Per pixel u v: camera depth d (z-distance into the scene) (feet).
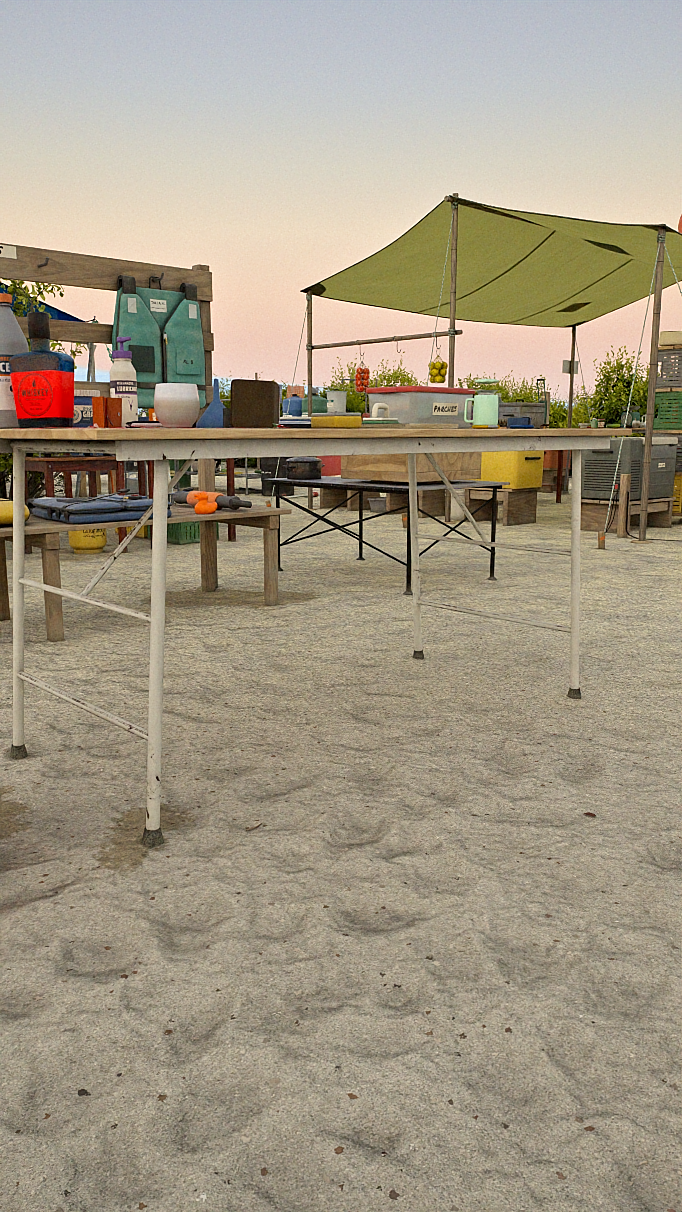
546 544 19.874
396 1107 3.357
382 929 4.553
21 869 5.174
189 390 5.455
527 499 24.023
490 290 28.745
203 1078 3.508
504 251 26.239
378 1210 2.914
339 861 5.272
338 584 14.740
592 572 15.961
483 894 4.896
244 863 5.248
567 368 36.785
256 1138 3.210
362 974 4.177
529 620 8.680
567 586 14.535
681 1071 3.544
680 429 23.236
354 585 14.644
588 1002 3.971
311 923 4.609
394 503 26.821
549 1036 3.749
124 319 12.442
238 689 8.772
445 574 15.753
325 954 4.337
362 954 4.336
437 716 7.940
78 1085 3.471
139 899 4.846
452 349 23.425
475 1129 3.251
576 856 5.331
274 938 4.473
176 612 12.484
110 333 12.562
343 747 7.166
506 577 15.427
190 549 19.087
